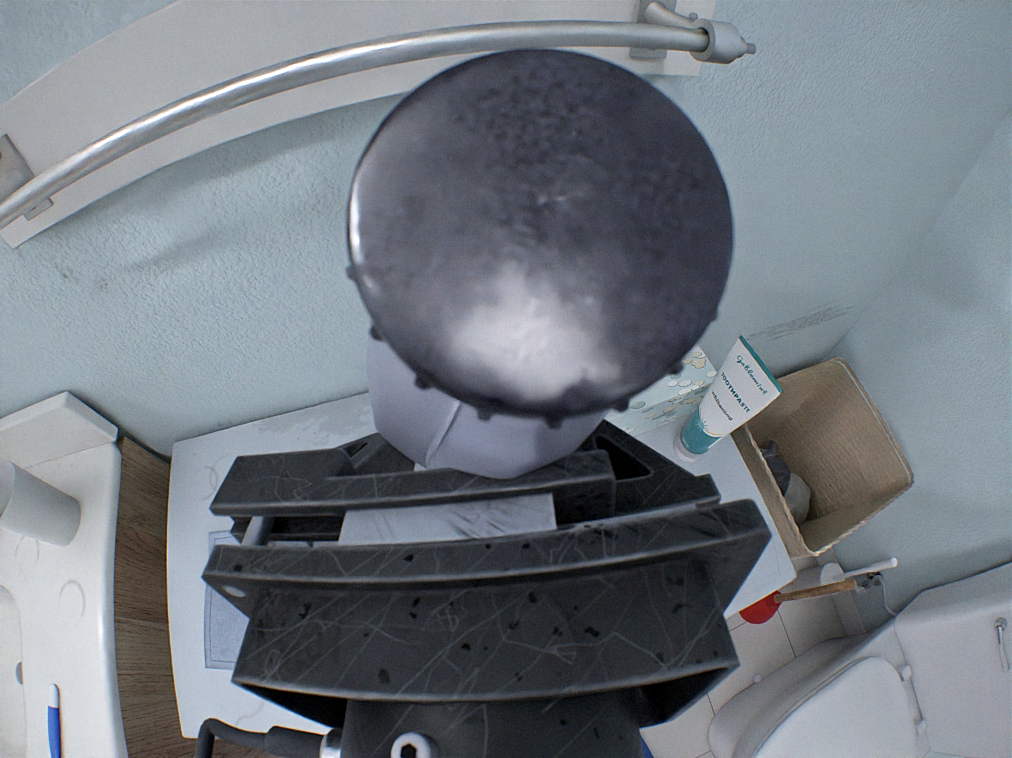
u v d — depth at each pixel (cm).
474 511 7.3
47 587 26.4
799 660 83.6
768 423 101.4
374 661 5.2
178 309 30.0
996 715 26.7
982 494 49.4
